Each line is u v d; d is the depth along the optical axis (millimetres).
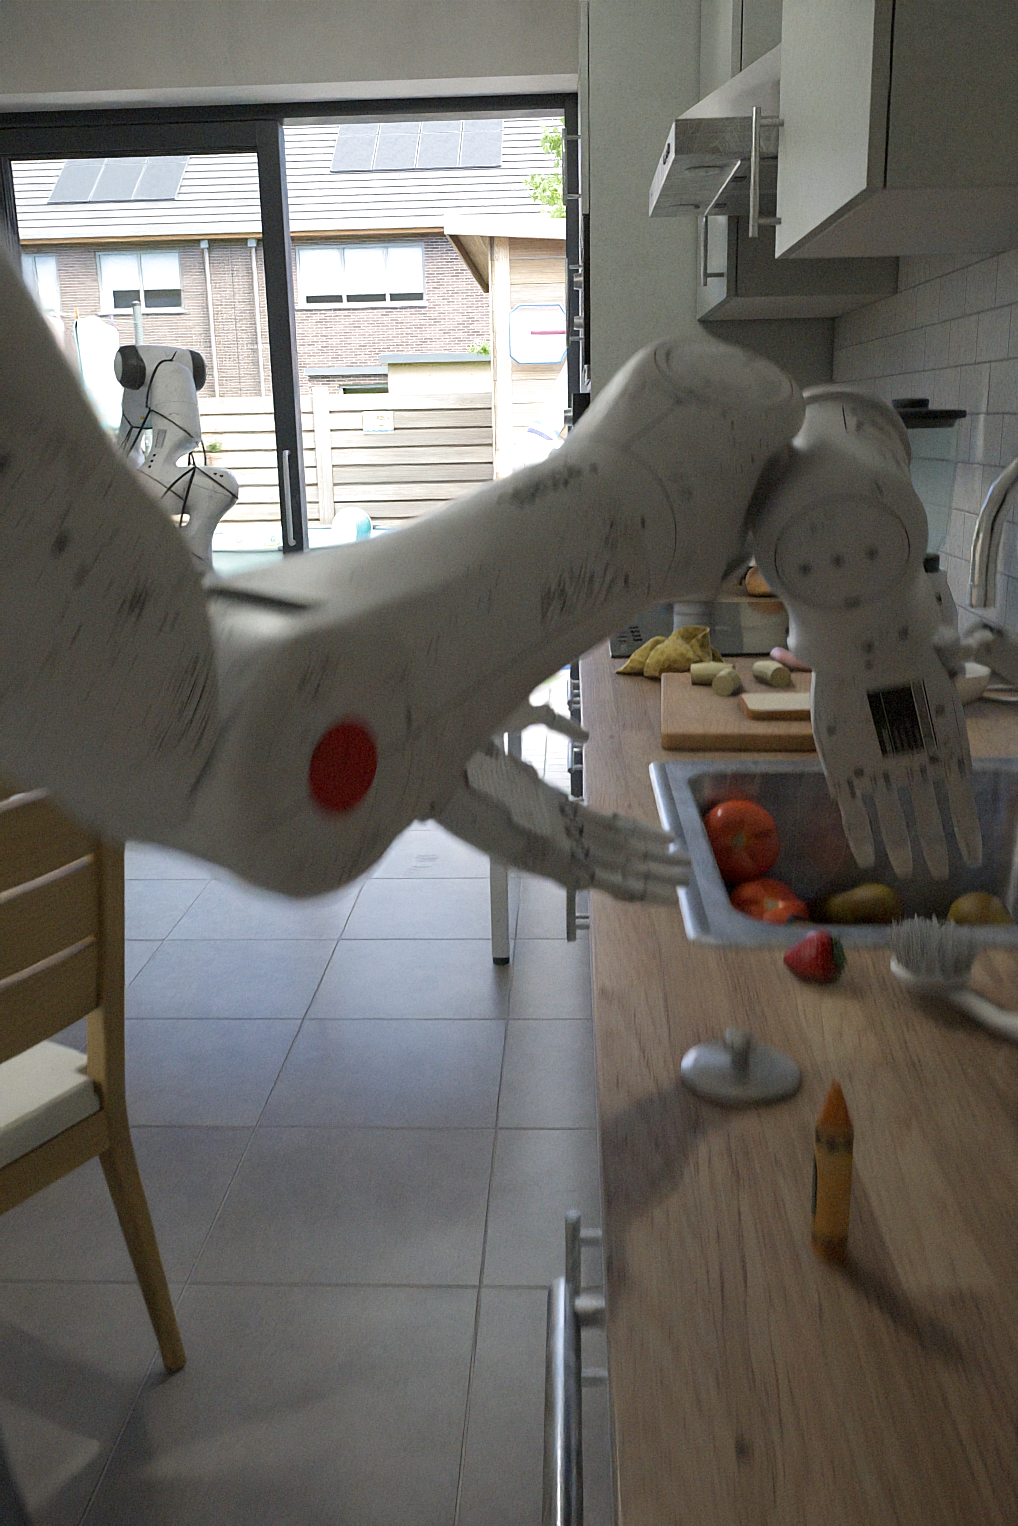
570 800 796
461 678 427
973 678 1595
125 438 3227
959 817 737
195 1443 1674
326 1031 2804
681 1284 565
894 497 560
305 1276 1998
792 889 1402
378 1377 1782
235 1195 2213
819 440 590
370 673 384
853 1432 481
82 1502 1586
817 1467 465
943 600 1764
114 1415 1724
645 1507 450
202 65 3569
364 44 3536
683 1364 517
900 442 613
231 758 349
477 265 8808
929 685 664
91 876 1568
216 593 429
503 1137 2374
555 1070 2614
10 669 296
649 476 526
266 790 358
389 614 395
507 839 717
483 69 3539
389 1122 2433
